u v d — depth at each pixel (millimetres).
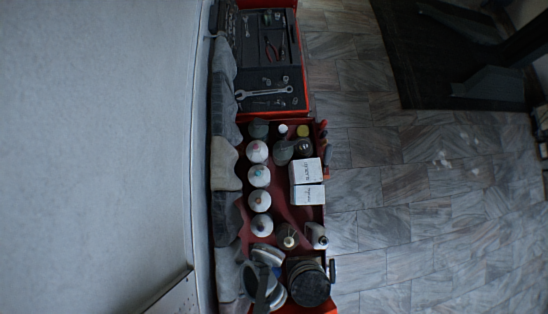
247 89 1090
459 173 1755
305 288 719
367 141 1821
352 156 1795
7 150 109
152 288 309
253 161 829
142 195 329
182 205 498
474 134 1838
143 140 345
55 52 155
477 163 1773
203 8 628
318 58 1990
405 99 1886
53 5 139
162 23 403
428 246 1622
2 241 94
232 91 787
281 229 802
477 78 1860
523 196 1683
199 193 636
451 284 1531
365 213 1696
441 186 1732
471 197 1703
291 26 1144
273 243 962
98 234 214
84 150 206
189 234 484
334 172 1768
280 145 823
